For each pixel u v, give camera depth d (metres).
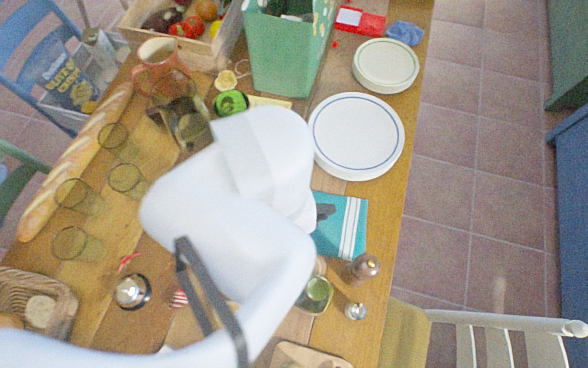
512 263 1.485
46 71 1.067
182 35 0.903
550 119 1.786
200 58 0.909
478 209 1.587
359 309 0.627
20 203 1.620
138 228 0.783
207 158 0.243
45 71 1.063
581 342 1.204
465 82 1.889
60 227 0.786
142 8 0.954
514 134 1.750
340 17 1.023
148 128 0.892
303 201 0.329
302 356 0.660
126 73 0.969
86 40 1.181
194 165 0.239
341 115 0.848
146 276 0.739
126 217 0.794
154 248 0.764
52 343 0.153
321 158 0.786
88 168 0.847
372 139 0.820
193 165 0.239
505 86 1.876
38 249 0.765
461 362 0.811
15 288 0.722
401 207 0.798
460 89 1.869
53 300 0.699
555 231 1.541
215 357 0.164
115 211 0.800
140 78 0.961
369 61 0.930
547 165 1.677
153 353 0.678
